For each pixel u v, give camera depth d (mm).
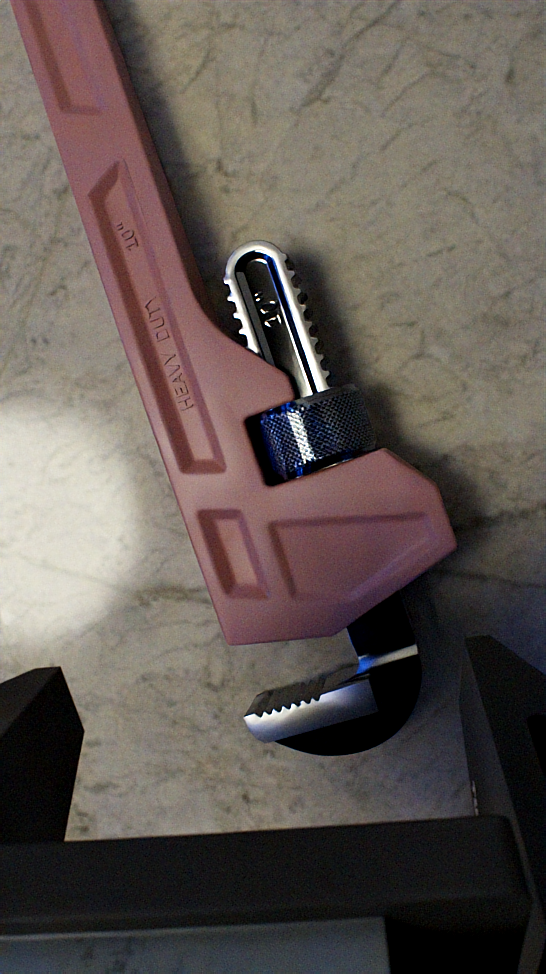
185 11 220
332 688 205
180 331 203
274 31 218
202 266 223
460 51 215
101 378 226
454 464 220
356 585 201
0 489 230
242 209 221
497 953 69
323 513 200
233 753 228
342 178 219
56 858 69
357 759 226
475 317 218
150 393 205
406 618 202
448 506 221
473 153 216
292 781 227
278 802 228
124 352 225
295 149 219
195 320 202
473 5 214
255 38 219
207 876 66
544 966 88
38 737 111
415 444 221
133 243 206
